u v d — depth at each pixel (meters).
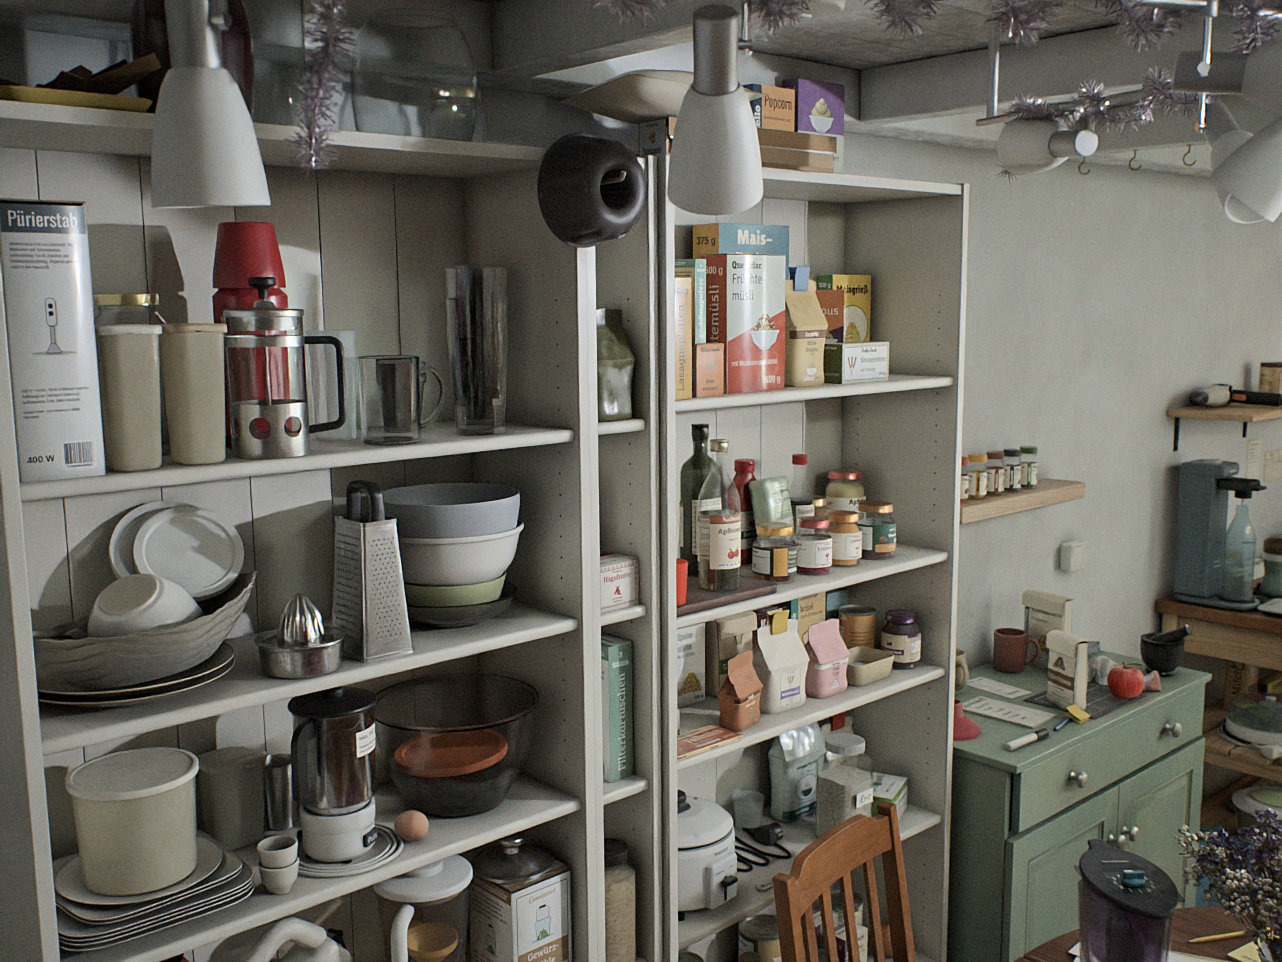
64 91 1.312
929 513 2.523
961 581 3.089
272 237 1.618
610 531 2.020
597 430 1.850
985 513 2.926
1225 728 3.898
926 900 2.635
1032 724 2.707
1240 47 1.279
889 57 2.321
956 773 2.601
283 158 1.663
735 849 2.432
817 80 2.359
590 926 1.942
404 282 1.914
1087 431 3.430
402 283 1.912
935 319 2.462
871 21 2.012
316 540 1.860
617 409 1.896
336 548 1.698
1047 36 2.144
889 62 2.372
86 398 1.379
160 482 1.427
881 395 2.579
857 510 2.564
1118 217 3.419
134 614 1.488
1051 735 2.656
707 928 2.133
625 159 1.716
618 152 1.707
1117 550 3.621
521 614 1.901
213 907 1.555
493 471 1.994
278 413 1.519
